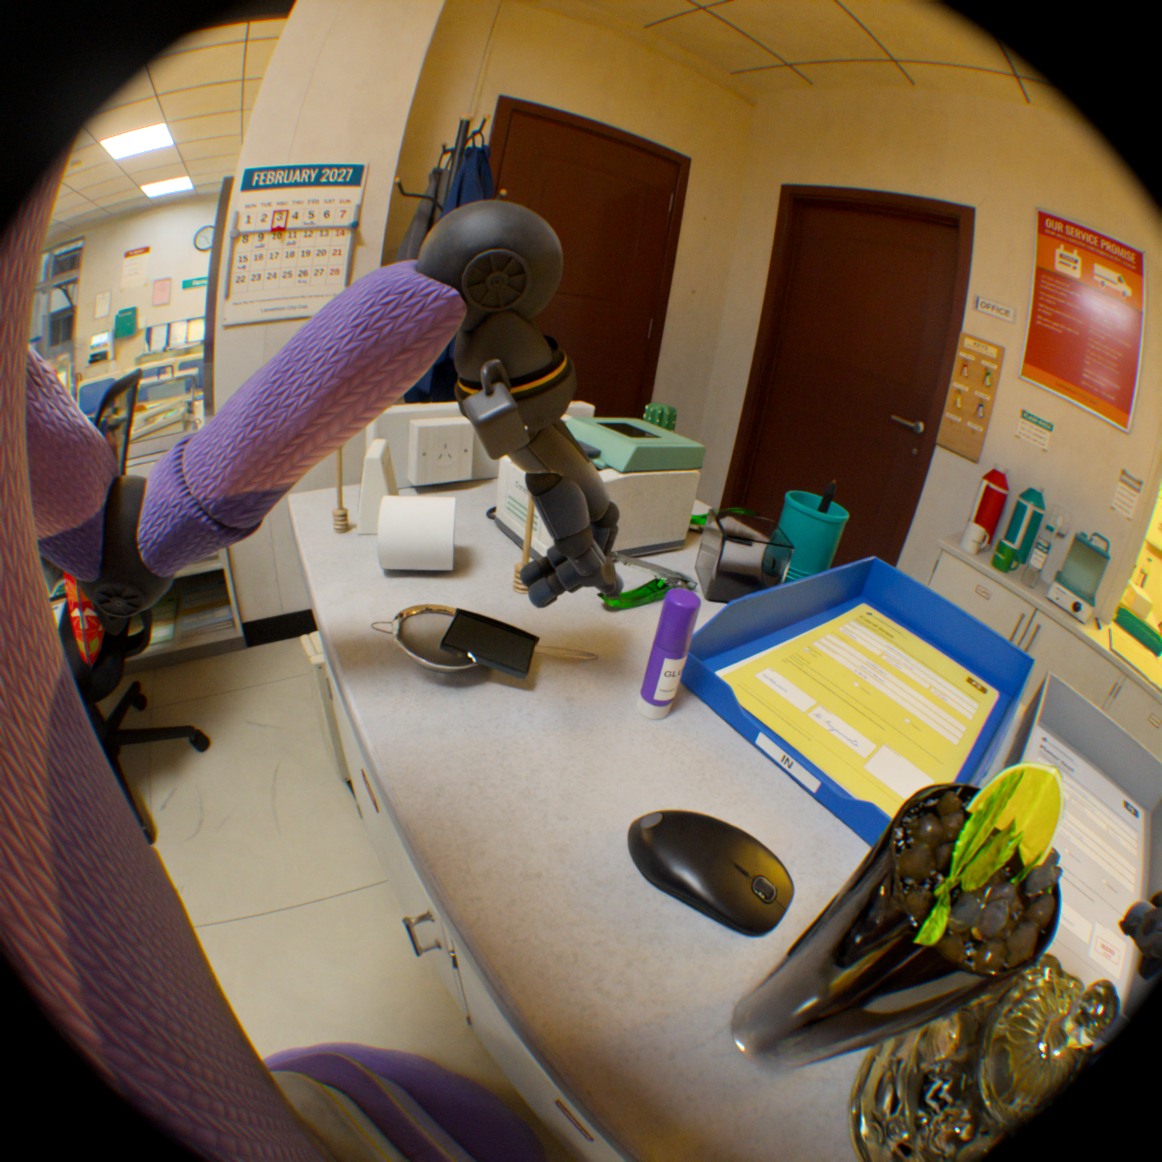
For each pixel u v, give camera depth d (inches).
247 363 45.76
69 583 24.33
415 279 7.58
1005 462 58.79
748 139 75.58
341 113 34.12
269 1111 2.71
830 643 19.34
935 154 47.39
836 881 10.26
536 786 12.20
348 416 9.00
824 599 21.21
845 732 14.76
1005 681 17.70
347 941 32.62
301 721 53.05
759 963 8.40
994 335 54.06
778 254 81.58
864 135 56.09
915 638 20.73
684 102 64.59
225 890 32.49
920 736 14.80
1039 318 46.05
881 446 80.40
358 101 34.10
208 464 8.61
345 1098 11.22
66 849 2.41
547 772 12.65
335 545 21.21
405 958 32.74
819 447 91.51
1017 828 3.98
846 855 10.97
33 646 3.20
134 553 8.73
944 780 12.97
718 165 76.61
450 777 11.98
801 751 13.87
